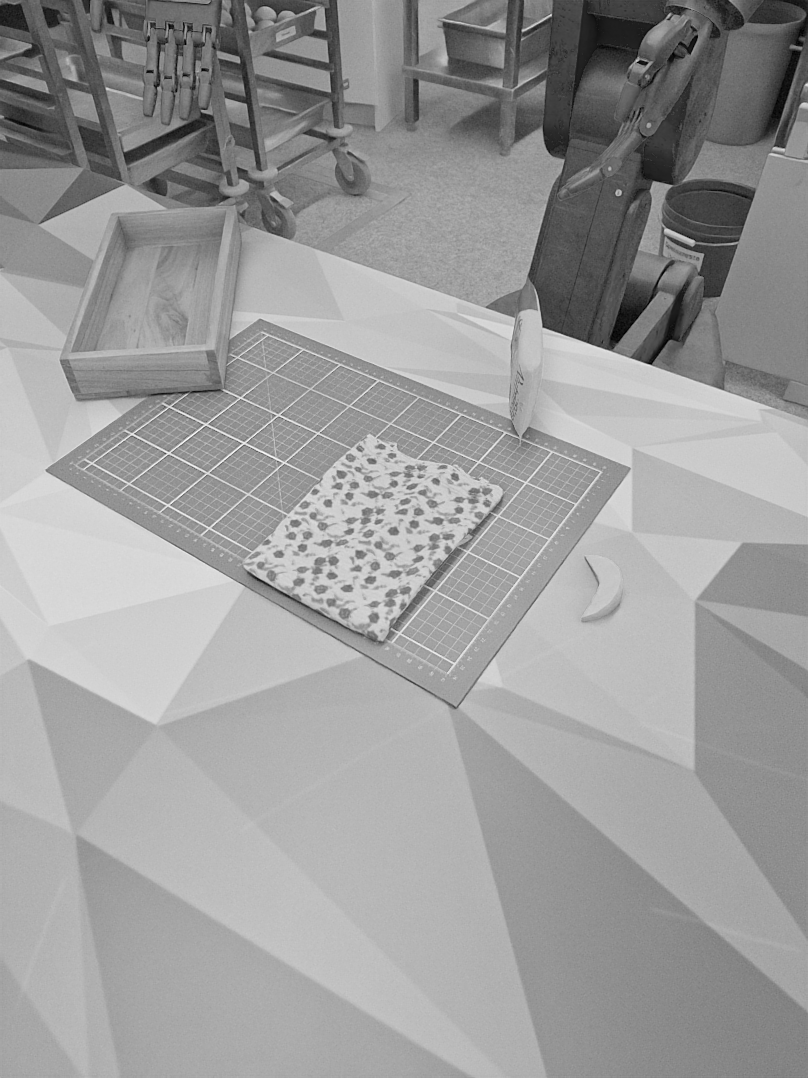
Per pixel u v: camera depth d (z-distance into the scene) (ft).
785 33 8.620
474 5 9.705
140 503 2.387
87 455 2.533
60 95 5.626
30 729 1.904
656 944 1.571
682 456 2.502
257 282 3.219
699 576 2.183
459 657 2.010
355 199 8.748
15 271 3.303
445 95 10.701
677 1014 1.491
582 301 3.946
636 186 3.725
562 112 3.682
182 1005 1.513
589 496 2.380
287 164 7.961
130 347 2.864
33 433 2.620
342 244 8.100
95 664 2.022
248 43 6.929
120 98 7.327
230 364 2.841
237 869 1.679
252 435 2.585
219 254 3.022
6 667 2.020
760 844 1.698
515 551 2.241
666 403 2.675
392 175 9.126
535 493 2.391
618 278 3.925
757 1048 1.454
